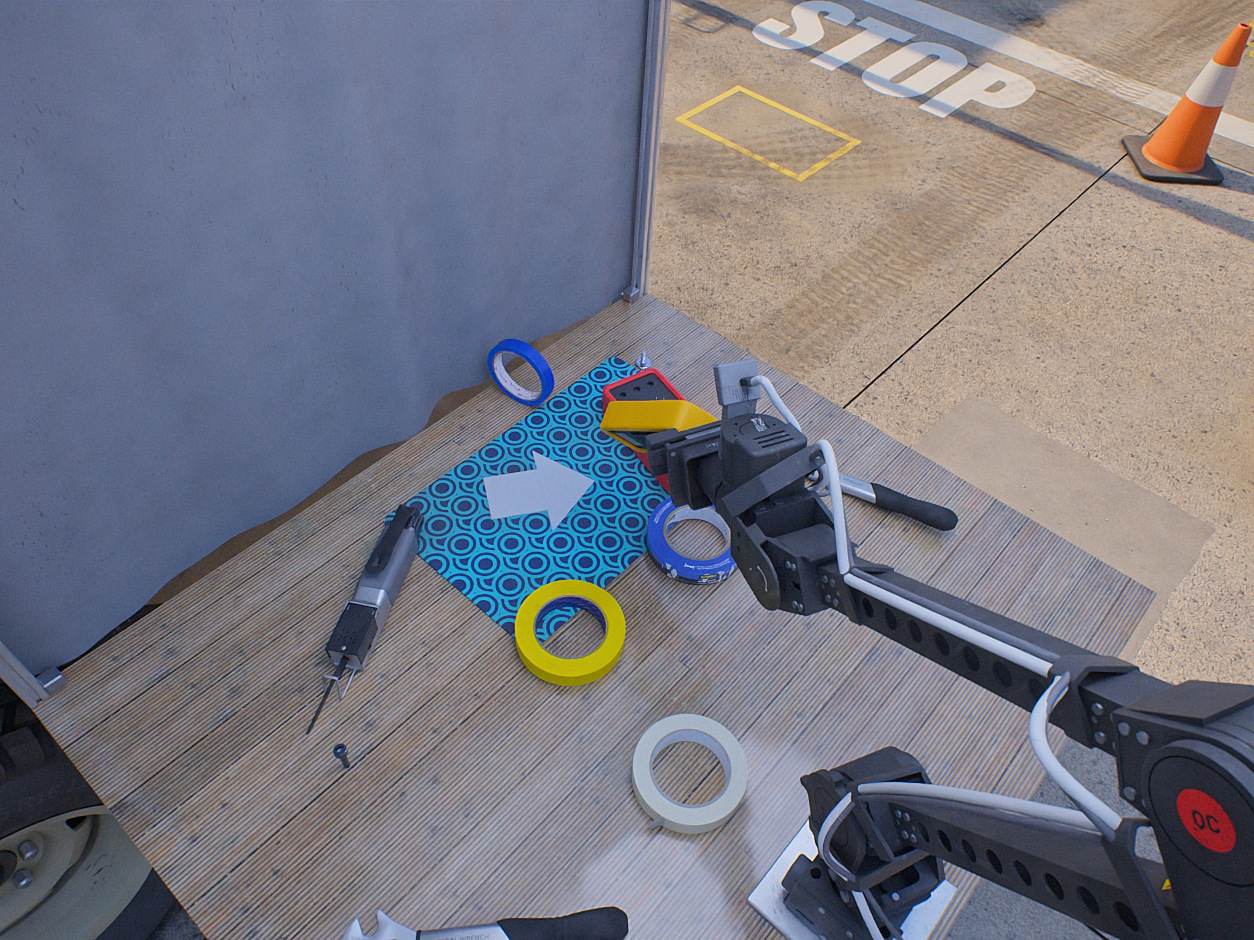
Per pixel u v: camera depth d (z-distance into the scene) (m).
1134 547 2.265
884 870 0.726
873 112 3.624
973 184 3.311
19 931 1.487
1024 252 3.055
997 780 0.938
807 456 0.736
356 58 0.849
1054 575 1.110
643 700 0.978
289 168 0.871
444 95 0.958
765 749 0.948
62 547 0.898
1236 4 4.462
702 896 0.852
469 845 0.872
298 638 1.007
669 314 1.395
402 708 0.959
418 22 0.892
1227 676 2.041
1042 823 0.460
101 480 0.904
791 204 3.179
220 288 0.878
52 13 0.657
